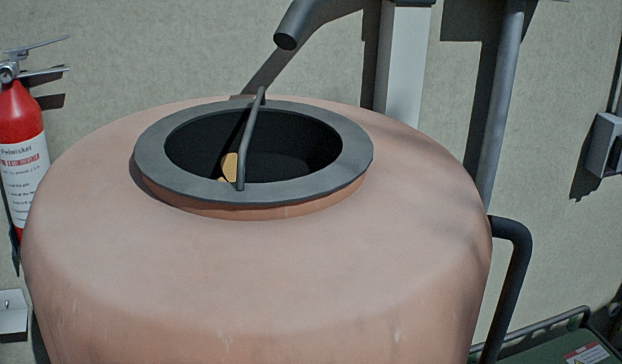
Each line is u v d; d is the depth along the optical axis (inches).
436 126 43.02
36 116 28.54
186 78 33.94
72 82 31.11
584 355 53.26
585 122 49.67
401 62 36.48
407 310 16.92
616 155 48.66
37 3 27.92
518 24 38.31
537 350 54.31
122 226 18.78
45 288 17.16
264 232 18.89
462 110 43.23
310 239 18.77
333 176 20.72
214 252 17.81
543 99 46.05
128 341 15.38
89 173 22.21
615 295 69.70
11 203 29.73
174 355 15.14
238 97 31.62
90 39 30.33
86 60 30.84
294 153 27.28
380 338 16.35
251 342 15.21
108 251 17.54
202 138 26.02
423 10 35.16
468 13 39.12
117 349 15.49
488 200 45.83
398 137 27.35
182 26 32.22
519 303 59.70
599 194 56.14
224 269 17.14
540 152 49.04
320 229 19.31
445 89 41.65
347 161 21.93
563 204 54.18
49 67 30.06
